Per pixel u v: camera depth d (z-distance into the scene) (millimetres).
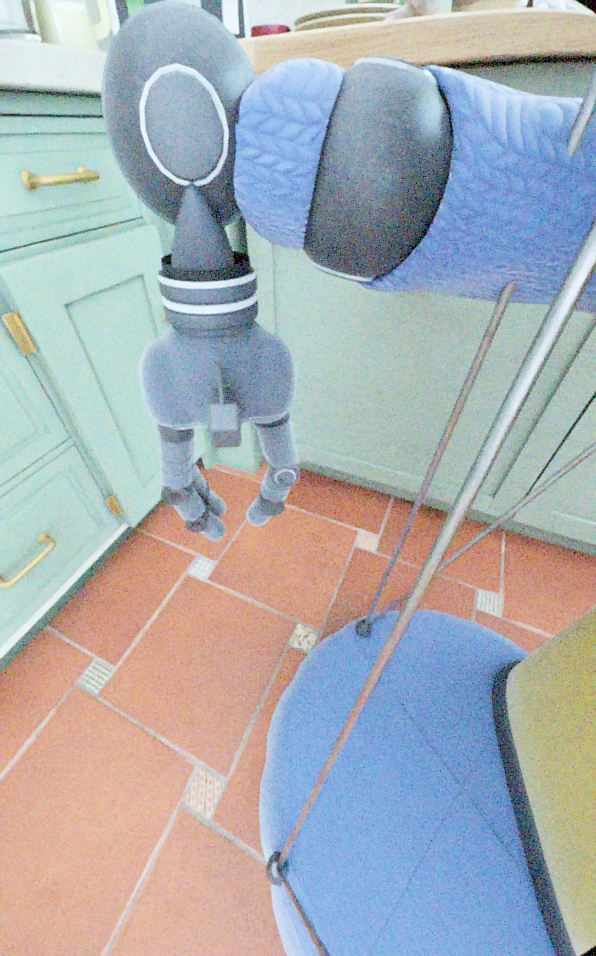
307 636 801
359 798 470
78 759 653
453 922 397
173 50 137
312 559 944
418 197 169
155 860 562
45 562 717
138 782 628
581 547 925
